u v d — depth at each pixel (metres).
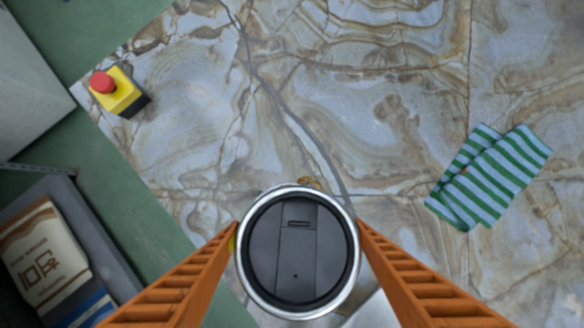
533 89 0.458
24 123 1.214
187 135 0.481
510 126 0.451
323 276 0.152
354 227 0.145
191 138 0.480
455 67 0.471
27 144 1.315
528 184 0.435
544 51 0.466
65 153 1.357
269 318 0.428
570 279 0.412
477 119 0.456
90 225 1.187
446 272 0.423
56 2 1.491
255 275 0.154
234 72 0.494
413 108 0.465
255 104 0.482
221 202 0.460
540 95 0.455
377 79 0.476
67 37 1.455
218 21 0.511
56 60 1.438
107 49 1.430
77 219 1.194
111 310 1.059
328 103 0.475
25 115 1.187
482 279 0.419
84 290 1.147
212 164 0.471
